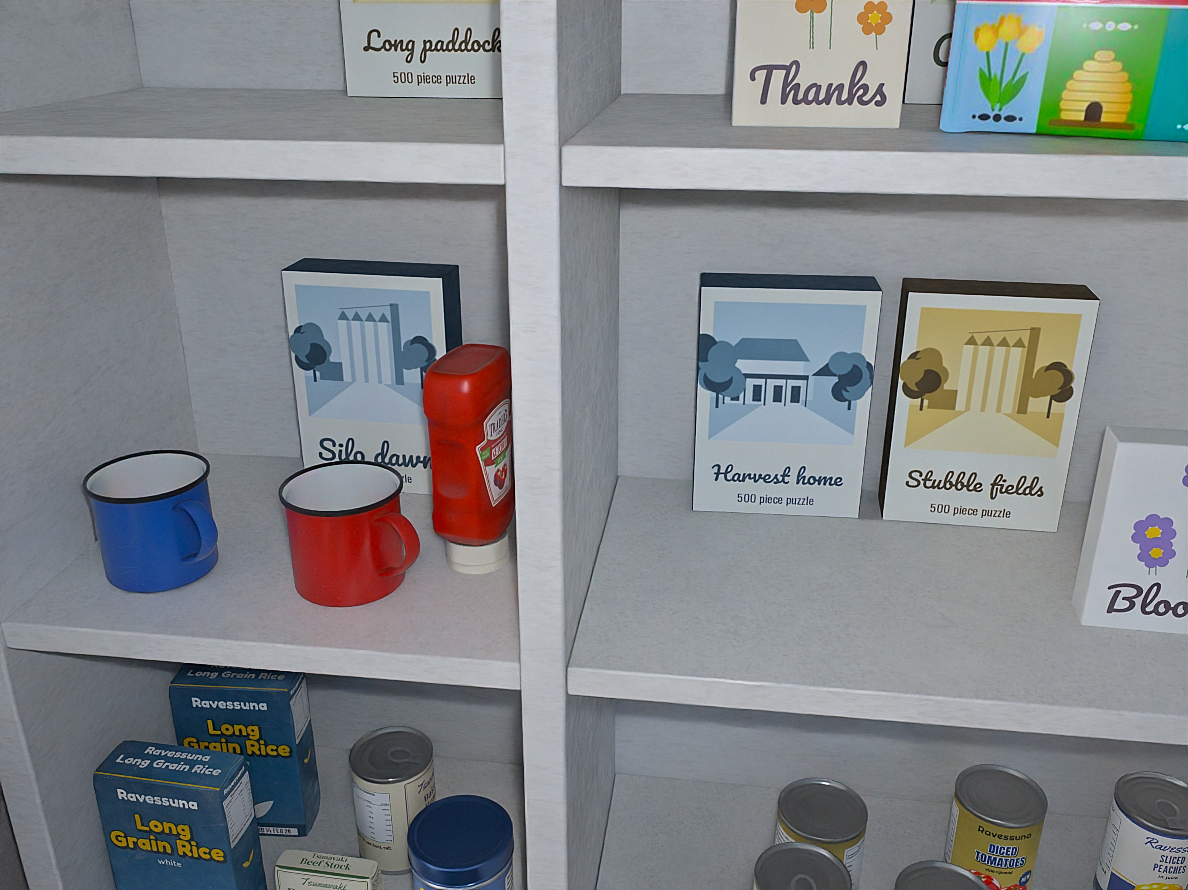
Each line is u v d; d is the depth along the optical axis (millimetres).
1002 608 775
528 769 740
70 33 805
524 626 695
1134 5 567
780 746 1077
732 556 845
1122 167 545
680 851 1015
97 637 752
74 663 851
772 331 850
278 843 1025
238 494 949
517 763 1130
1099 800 1050
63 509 827
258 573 822
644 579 813
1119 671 704
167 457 837
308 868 901
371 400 921
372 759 976
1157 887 912
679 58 841
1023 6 587
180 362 991
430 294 874
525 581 682
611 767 1073
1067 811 1060
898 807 1069
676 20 830
